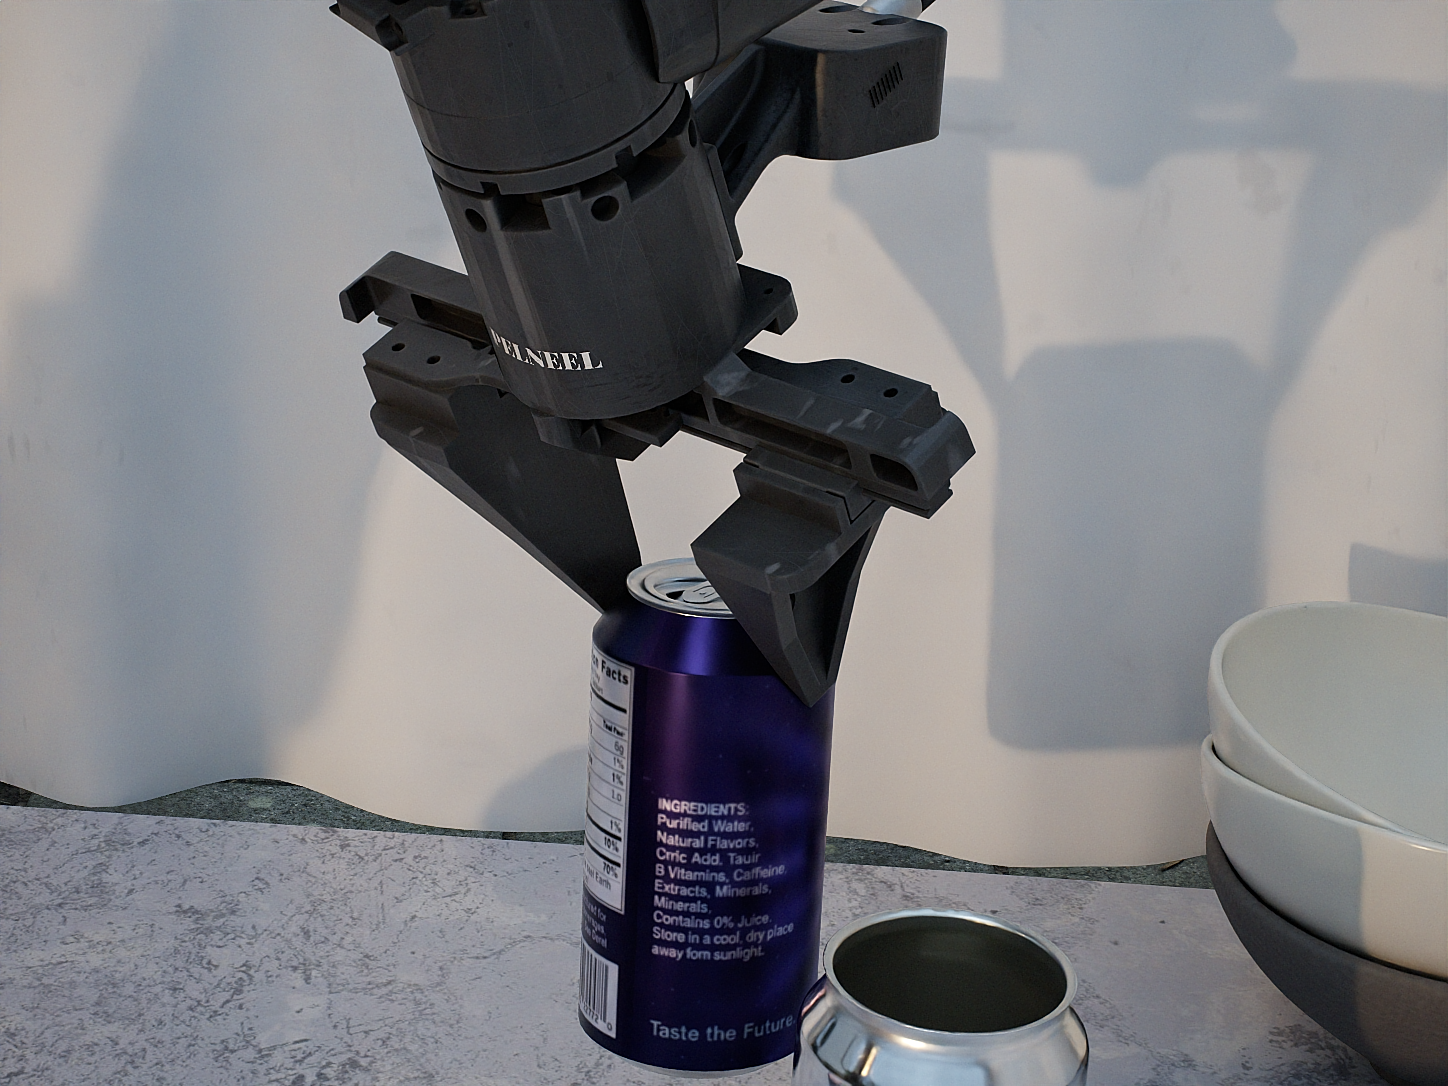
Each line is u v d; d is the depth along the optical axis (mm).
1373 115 906
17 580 964
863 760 986
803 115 677
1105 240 909
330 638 980
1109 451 936
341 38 903
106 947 901
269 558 980
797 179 916
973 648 961
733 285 660
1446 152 901
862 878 973
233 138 924
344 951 908
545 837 2737
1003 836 983
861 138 682
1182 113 902
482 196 625
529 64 598
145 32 901
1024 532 943
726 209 668
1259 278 926
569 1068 855
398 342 712
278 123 922
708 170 647
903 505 639
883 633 967
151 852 958
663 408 669
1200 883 2735
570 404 656
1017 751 971
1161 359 930
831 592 700
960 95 896
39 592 961
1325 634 912
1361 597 961
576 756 981
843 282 924
